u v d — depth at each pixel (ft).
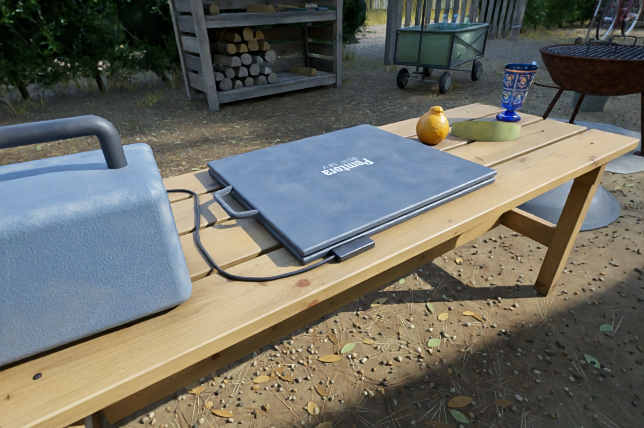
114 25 11.149
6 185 1.044
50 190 1.009
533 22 24.845
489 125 2.622
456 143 2.645
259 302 1.297
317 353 2.811
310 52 11.684
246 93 9.451
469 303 3.229
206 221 1.786
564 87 6.098
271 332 2.303
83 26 10.204
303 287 1.360
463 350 2.793
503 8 18.892
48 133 1.006
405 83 10.832
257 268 1.463
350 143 2.469
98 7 10.117
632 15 21.007
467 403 2.430
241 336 1.226
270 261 1.500
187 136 7.464
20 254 0.927
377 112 8.634
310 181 1.968
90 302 1.075
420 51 9.669
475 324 3.025
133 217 1.022
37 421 0.947
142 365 1.083
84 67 10.746
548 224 3.113
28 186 1.035
